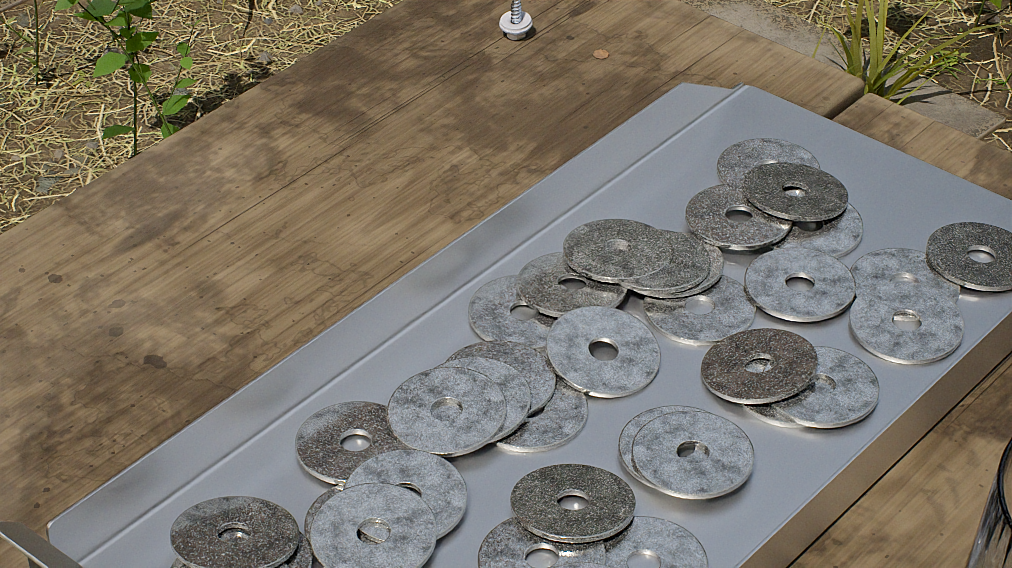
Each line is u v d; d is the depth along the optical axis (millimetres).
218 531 670
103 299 774
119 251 796
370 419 717
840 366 737
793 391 721
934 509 690
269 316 766
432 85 882
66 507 691
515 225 787
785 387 722
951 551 675
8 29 2435
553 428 715
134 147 2212
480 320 758
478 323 757
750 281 773
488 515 686
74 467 706
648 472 693
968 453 710
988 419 723
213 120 862
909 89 2323
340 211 815
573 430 715
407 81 884
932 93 2317
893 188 824
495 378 727
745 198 809
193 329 761
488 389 720
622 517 677
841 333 757
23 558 674
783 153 838
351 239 801
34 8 2471
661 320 759
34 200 2182
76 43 2412
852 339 754
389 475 692
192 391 735
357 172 834
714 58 897
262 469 703
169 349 752
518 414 714
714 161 838
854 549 676
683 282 766
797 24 2426
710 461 697
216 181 830
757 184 811
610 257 776
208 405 729
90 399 732
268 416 717
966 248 789
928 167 834
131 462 708
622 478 700
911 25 2439
